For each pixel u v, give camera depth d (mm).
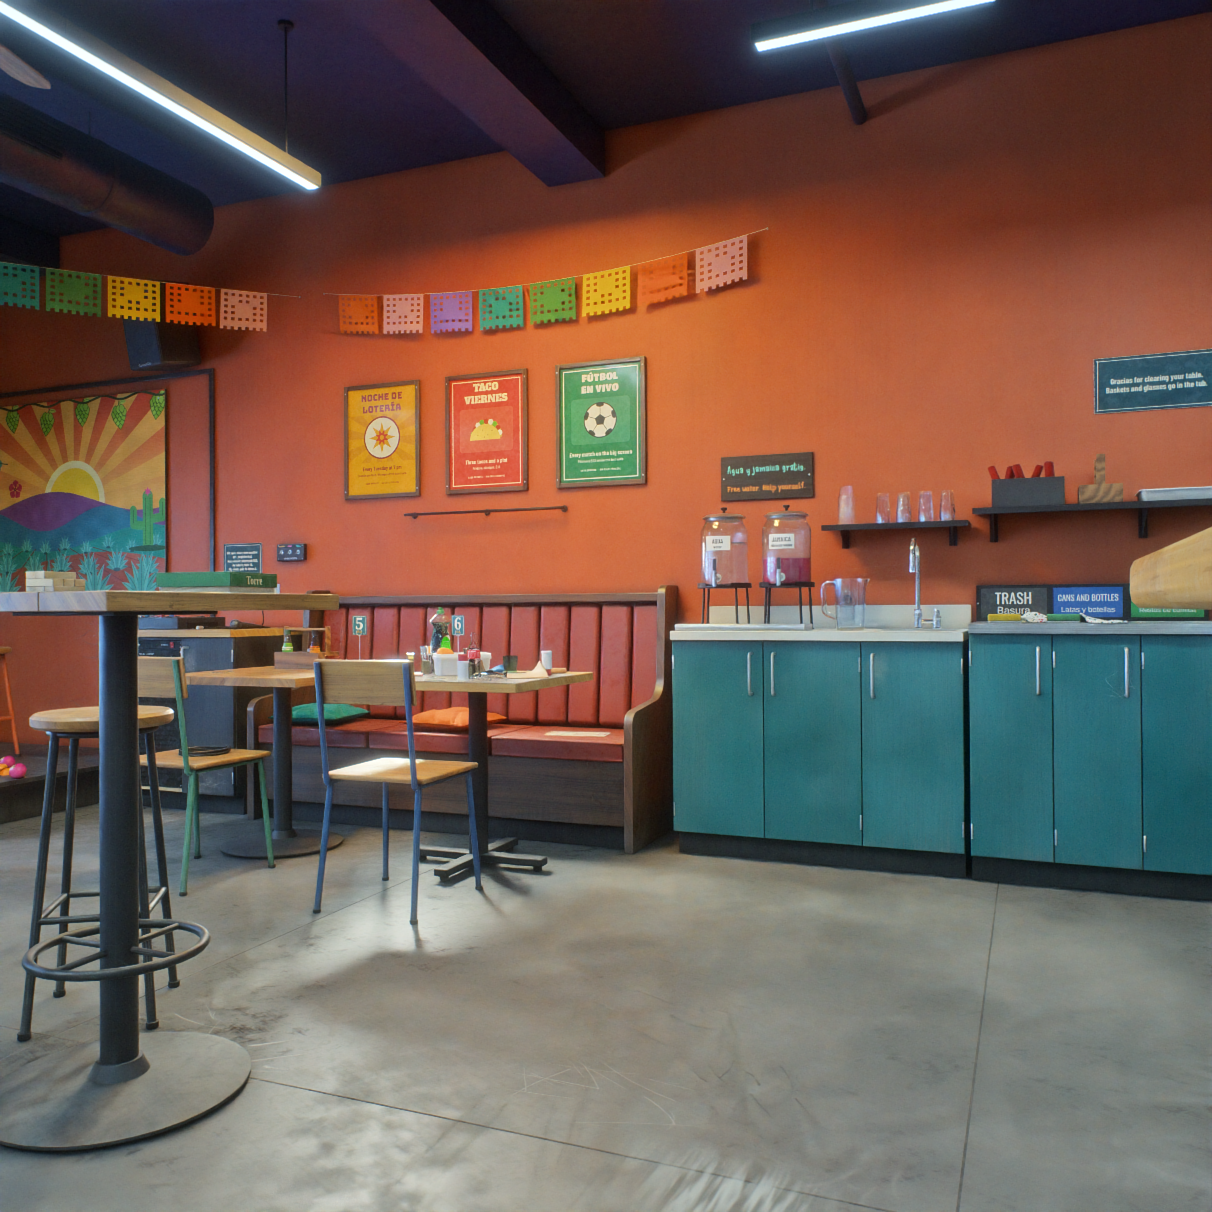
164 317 5653
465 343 5275
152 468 6043
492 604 5143
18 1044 2444
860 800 3968
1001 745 3758
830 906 3521
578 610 4941
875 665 3948
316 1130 2029
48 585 2074
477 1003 2675
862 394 4521
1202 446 4028
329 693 3479
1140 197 4113
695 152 4814
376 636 5362
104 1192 1820
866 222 4517
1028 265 4268
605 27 4098
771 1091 2180
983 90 4337
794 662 4066
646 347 4902
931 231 4414
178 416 5995
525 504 5142
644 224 4909
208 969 2943
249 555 5791
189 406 5964
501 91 4156
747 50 4274
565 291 5007
